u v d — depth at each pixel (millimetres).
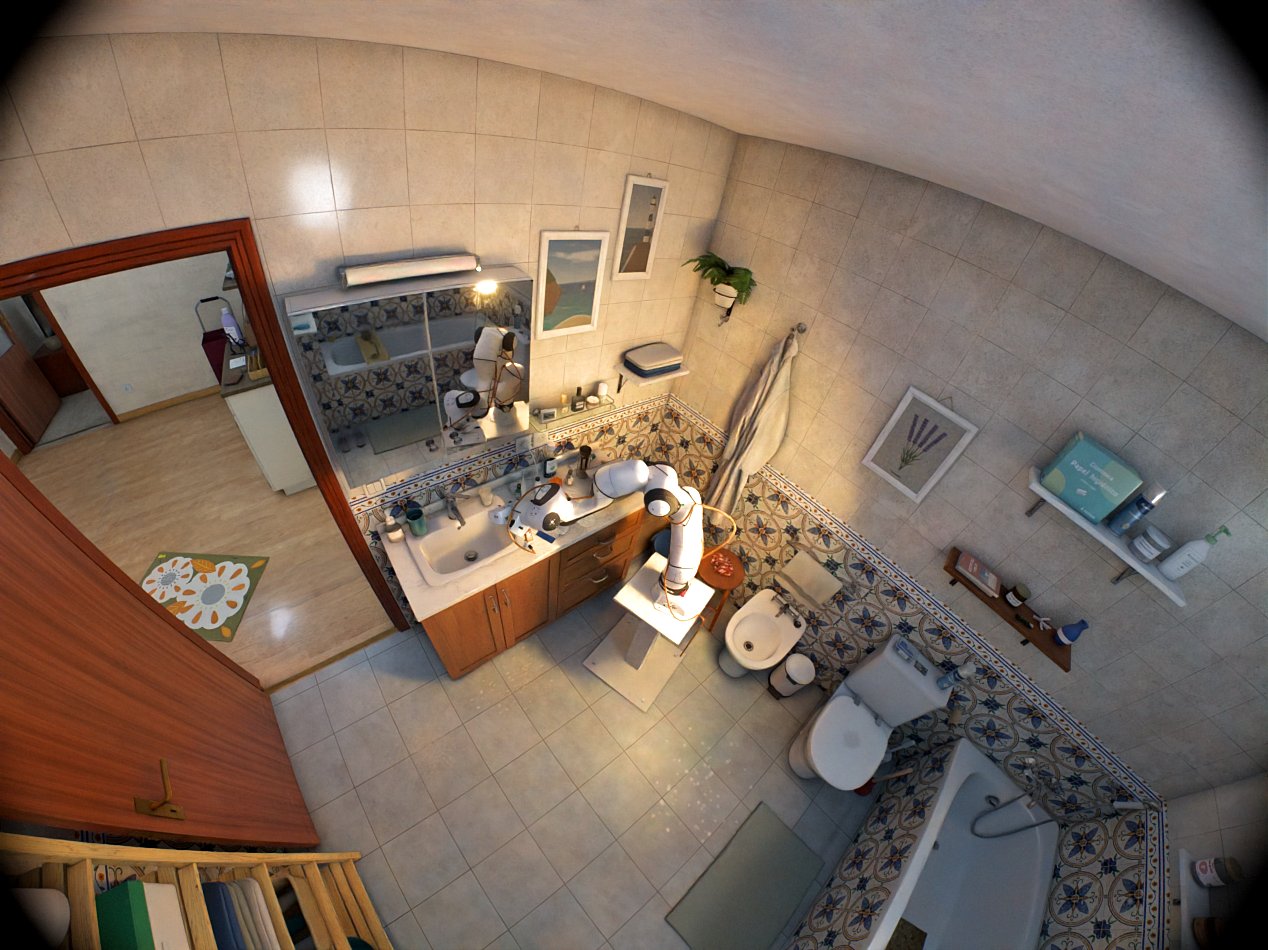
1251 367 576
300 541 2336
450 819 1483
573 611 2417
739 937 1287
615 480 1270
